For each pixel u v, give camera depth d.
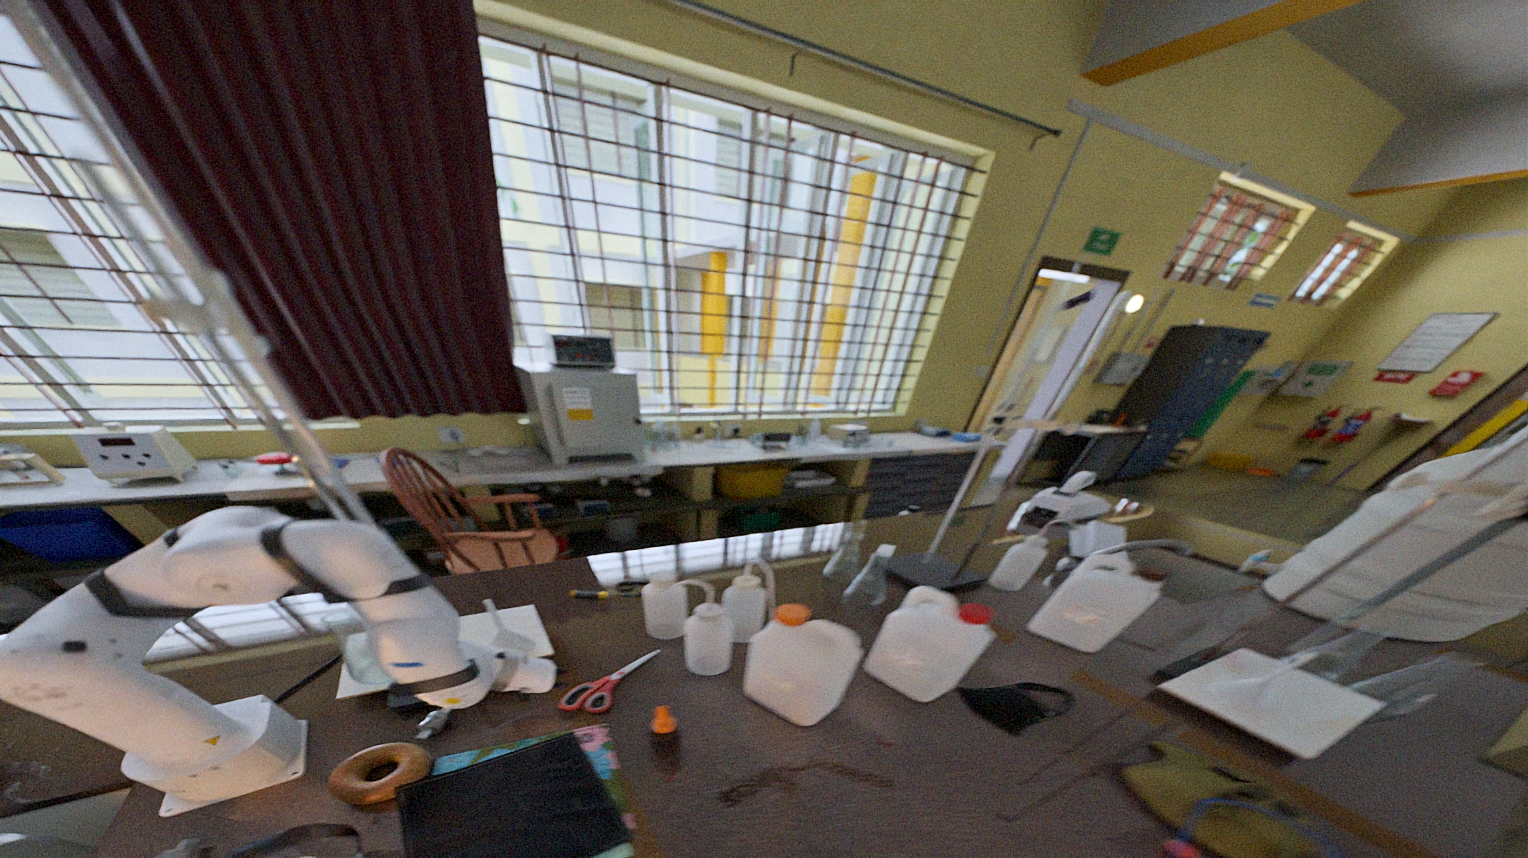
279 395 0.420
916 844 0.526
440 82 1.628
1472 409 4.850
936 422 3.926
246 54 1.450
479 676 0.547
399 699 0.660
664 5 1.742
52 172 1.583
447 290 1.988
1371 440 5.460
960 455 3.480
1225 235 4.021
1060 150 2.711
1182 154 3.033
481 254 1.955
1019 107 2.464
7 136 1.483
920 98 2.263
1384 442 5.343
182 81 1.411
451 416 2.443
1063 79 2.452
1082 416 4.706
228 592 0.387
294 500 2.432
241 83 1.448
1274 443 6.121
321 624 0.841
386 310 2.004
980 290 3.173
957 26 2.124
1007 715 0.705
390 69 1.553
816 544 1.284
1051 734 0.689
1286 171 3.489
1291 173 3.522
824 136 2.630
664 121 1.975
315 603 0.901
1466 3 2.460
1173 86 2.705
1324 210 3.955
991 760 0.639
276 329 1.904
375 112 1.620
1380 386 5.277
